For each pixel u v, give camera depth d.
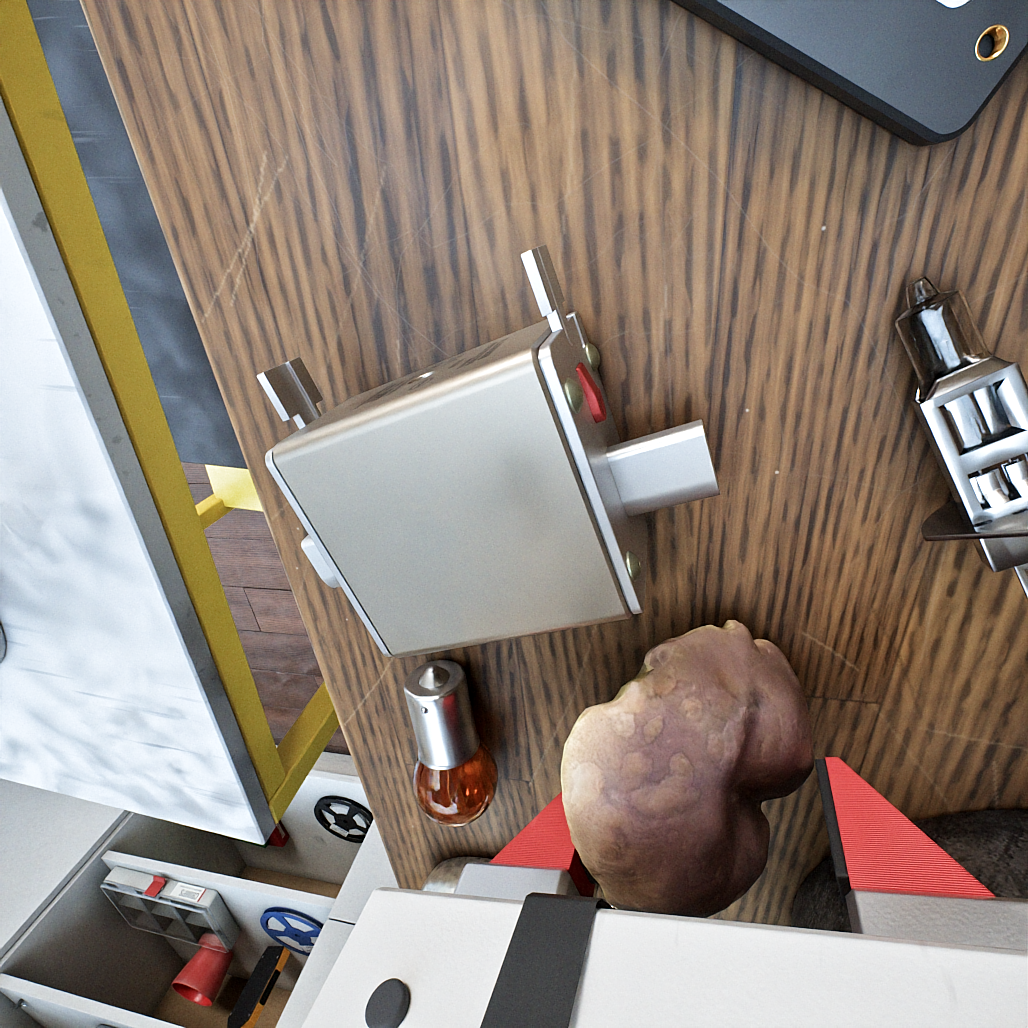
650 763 0.093
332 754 1.484
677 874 0.094
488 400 0.074
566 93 0.079
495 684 0.143
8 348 0.232
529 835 0.116
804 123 0.075
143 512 0.274
